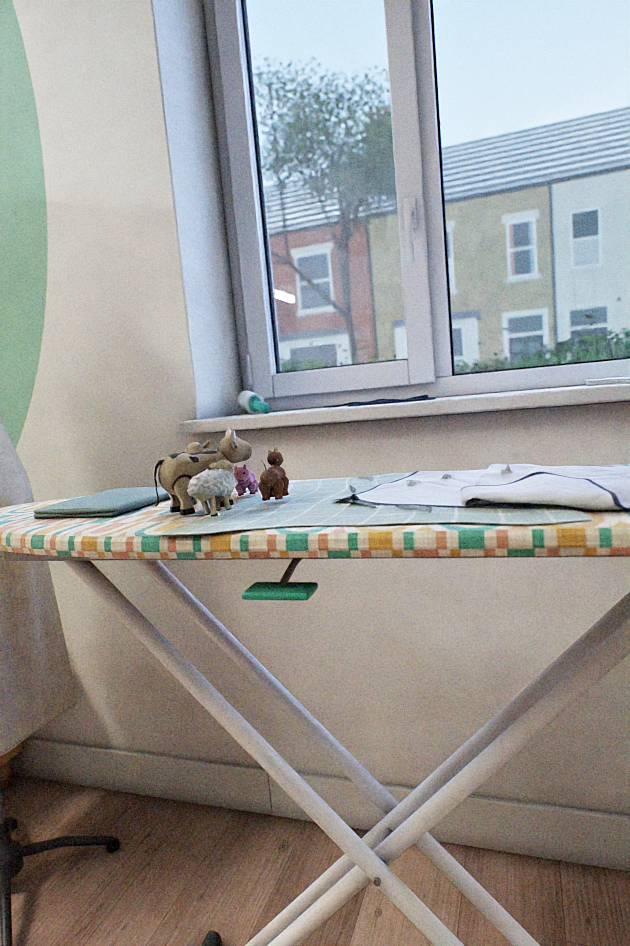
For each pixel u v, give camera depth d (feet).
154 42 4.366
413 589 4.332
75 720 5.569
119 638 5.263
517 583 4.087
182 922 3.999
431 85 4.576
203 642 4.984
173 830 4.888
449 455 4.110
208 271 4.952
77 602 5.357
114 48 4.474
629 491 1.859
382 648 4.475
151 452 4.880
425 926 2.377
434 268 4.761
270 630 4.762
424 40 4.546
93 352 4.921
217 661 4.967
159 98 4.416
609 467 2.481
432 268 4.766
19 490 3.917
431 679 4.386
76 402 5.048
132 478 4.976
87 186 4.716
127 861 4.592
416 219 4.663
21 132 4.839
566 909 3.837
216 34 5.054
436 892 4.056
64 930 4.019
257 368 5.295
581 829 4.140
